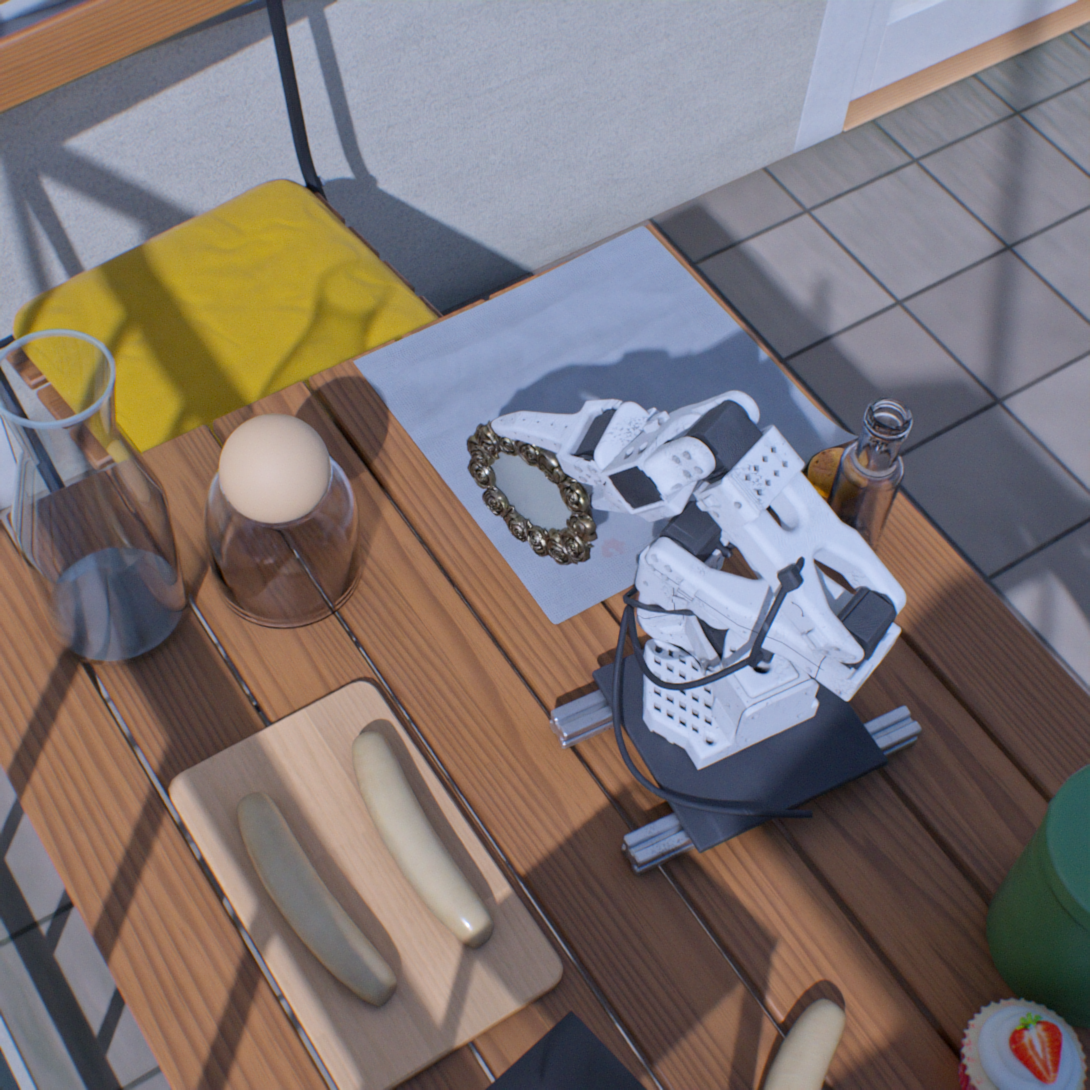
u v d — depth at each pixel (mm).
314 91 1831
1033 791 1076
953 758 1087
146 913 1002
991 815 1065
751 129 2349
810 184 2416
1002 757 1089
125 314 1584
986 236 2374
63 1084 1652
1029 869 944
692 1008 986
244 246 1638
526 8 1924
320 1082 951
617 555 1162
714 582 968
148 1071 1664
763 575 929
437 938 994
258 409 1220
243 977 983
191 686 1090
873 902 1028
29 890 1763
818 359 2230
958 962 1009
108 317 1577
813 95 2371
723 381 1255
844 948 1011
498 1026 974
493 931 998
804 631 930
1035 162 2465
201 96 1747
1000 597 2030
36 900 1757
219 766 1050
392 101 1910
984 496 2115
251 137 1827
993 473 2136
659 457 916
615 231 2340
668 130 2242
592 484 982
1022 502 2113
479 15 1890
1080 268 2348
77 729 1068
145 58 1671
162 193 1813
